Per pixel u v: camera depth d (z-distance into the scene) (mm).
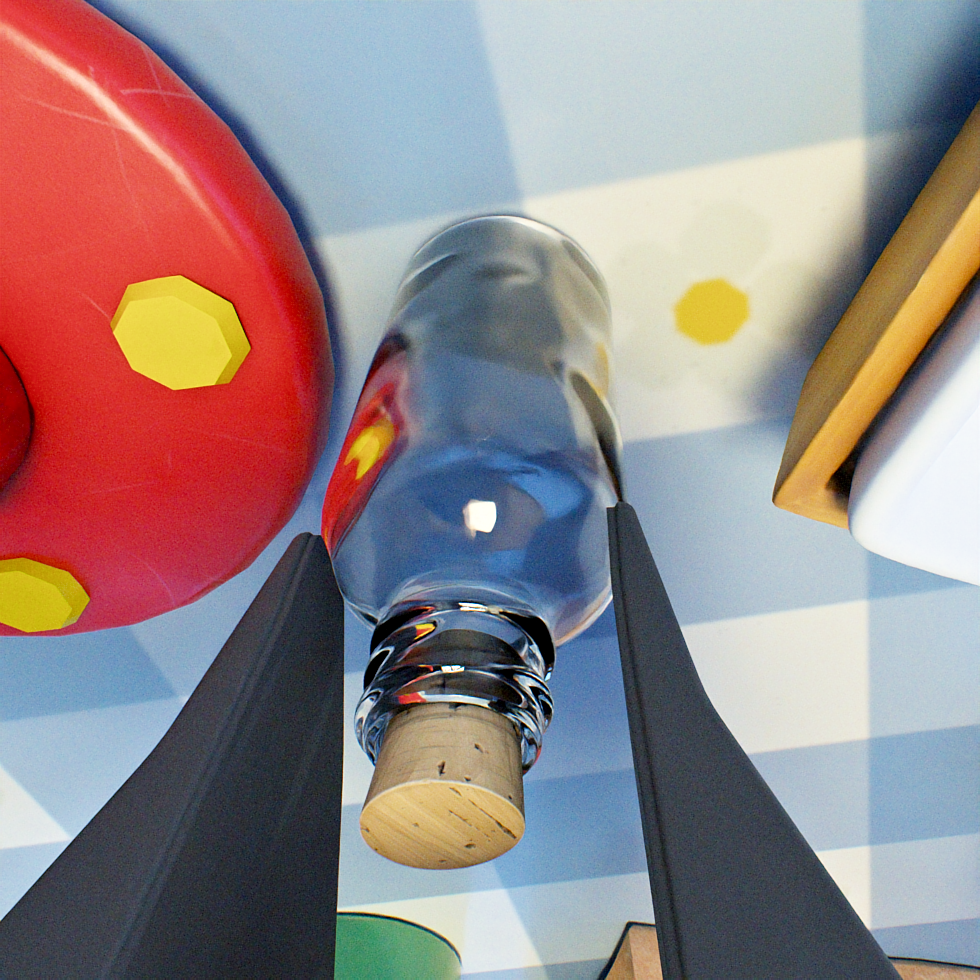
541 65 138
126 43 120
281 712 84
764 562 202
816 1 133
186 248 127
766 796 64
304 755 88
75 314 131
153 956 62
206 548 161
